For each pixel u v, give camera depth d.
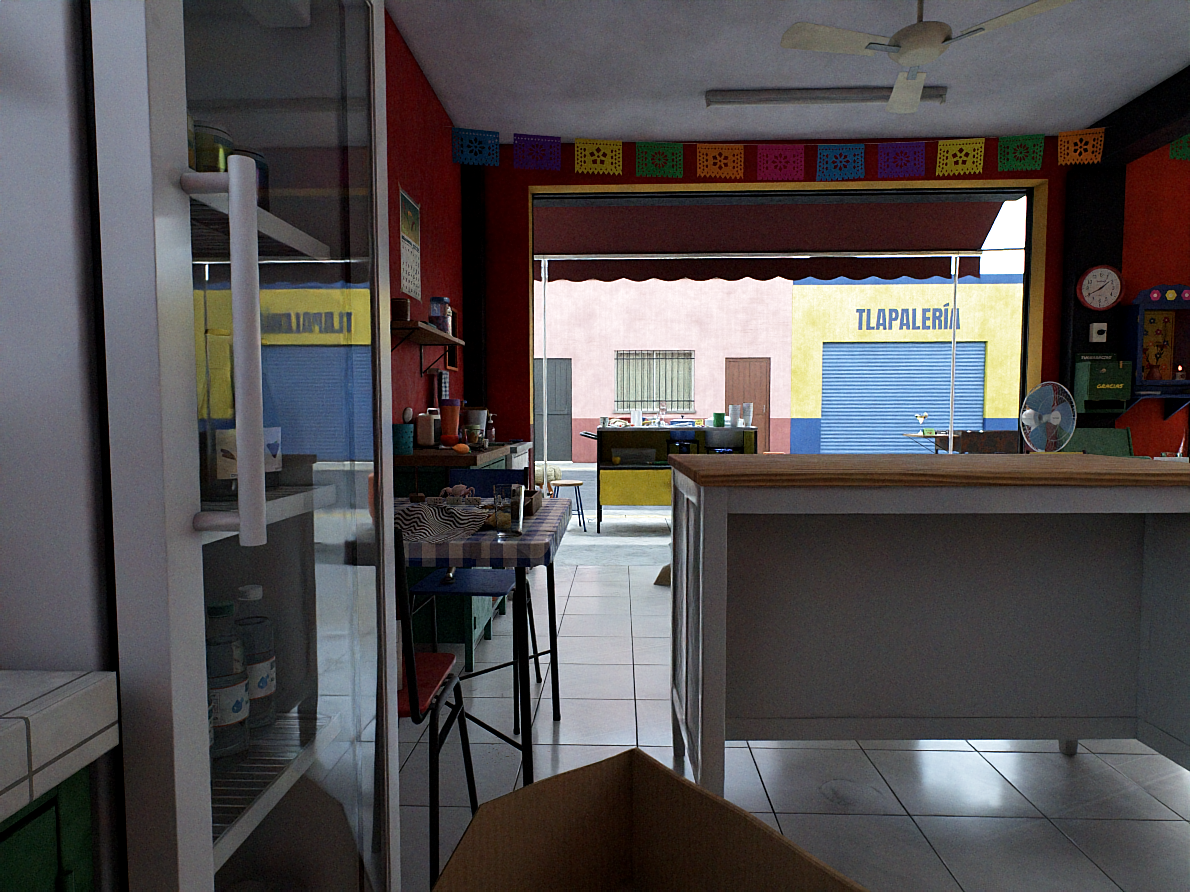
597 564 4.646
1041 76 3.463
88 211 0.577
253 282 0.604
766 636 1.763
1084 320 4.158
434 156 3.622
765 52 3.228
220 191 0.602
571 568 4.534
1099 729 1.775
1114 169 4.101
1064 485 1.425
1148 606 1.741
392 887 1.155
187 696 0.608
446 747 2.115
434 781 1.346
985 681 1.772
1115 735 1.776
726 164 4.286
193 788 0.616
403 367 3.109
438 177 3.702
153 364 0.570
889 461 1.740
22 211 0.567
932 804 1.805
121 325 0.569
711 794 1.296
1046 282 4.259
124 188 0.563
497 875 1.298
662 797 1.402
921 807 1.791
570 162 4.319
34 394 0.576
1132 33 3.070
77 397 0.574
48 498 0.580
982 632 1.765
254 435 0.609
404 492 2.708
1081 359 4.159
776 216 5.239
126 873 0.611
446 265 3.873
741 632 1.762
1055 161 4.215
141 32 0.555
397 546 1.212
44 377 0.574
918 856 1.594
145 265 0.566
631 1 2.825
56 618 0.586
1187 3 2.844
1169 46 3.179
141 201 0.563
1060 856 1.593
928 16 2.935
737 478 1.419
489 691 2.538
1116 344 4.160
